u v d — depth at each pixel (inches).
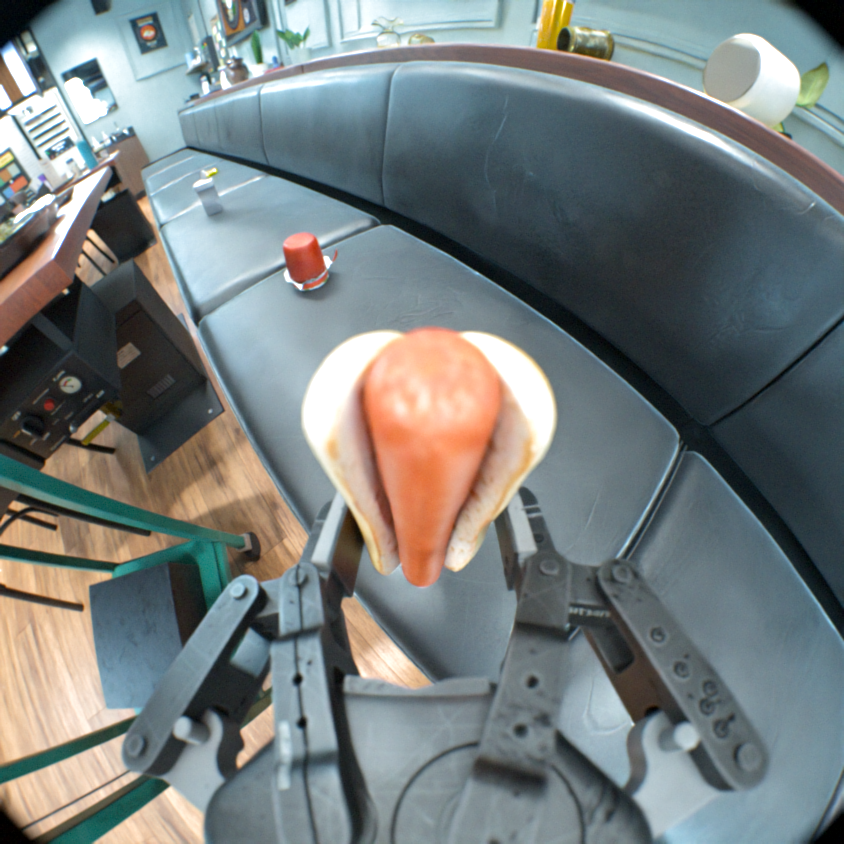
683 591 11.13
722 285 9.71
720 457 16.65
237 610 2.50
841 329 5.89
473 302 19.70
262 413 15.49
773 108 6.24
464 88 12.37
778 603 10.04
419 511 2.11
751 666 8.57
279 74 28.57
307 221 25.70
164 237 28.06
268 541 28.99
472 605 11.44
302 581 2.79
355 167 23.17
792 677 7.59
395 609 11.40
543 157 12.65
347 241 23.73
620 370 20.75
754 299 8.76
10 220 28.18
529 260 17.83
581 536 12.71
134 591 14.86
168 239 27.37
